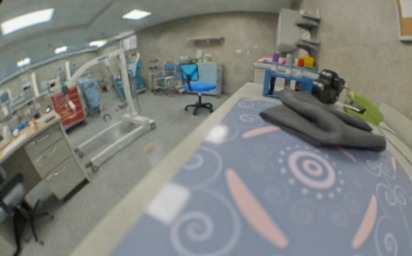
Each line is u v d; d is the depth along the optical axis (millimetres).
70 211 677
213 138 119
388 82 177
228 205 64
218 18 2882
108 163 1300
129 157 1423
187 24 3235
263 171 84
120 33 3548
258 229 51
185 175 82
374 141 77
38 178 626
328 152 98
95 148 1523
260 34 2743
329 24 562
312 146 108
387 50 138
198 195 69
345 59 468
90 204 813
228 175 82
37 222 380
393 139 118
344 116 143
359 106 204
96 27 2180
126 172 1217
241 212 60
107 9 1553
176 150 108
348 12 292
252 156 98
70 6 826
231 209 62
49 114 759
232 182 77
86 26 1916
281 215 56
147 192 71
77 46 3302
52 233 410
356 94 199
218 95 3696
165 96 3708
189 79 2193
